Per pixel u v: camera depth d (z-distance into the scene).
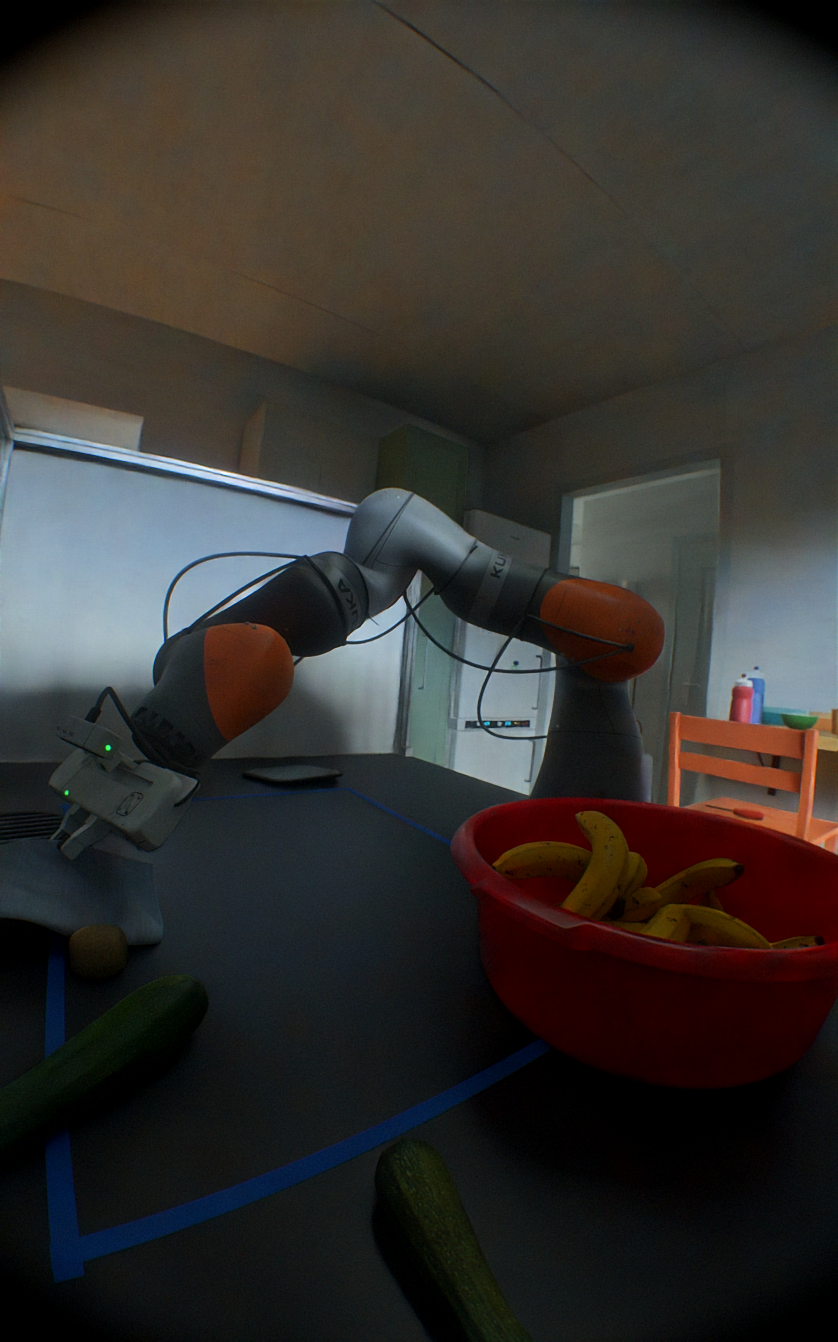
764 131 0.982
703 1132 0.269
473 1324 0.146
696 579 3.440
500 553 0.844
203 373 2.257
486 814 0.532
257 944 0.472
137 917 0.454
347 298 1.948
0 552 0.967
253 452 2.227
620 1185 0.234
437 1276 0.167
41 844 0.442
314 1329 0.152
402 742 1.599
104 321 1.958
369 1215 0.213
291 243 1.629
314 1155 0.248
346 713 1.527
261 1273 0.174
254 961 0.443
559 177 1.274
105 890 0.463
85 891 0.445
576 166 1.225
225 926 0.498
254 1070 0.310
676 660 3.561
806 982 0.276
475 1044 0.359
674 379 2.269
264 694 0.591
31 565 1.006
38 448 0.987
